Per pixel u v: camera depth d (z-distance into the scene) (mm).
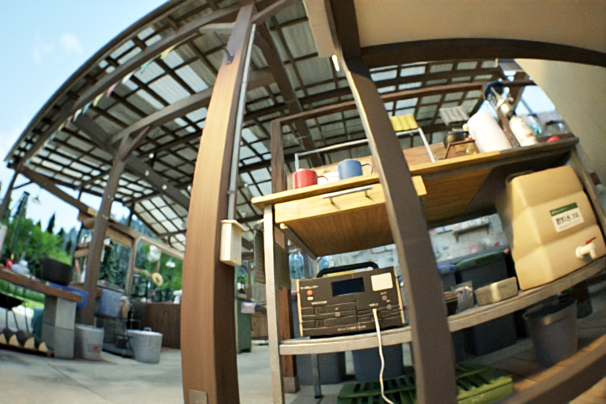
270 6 1536
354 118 4310
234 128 961
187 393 504
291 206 759
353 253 3496
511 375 541
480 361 880
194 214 755
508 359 714
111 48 1856
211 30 1680
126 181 5027
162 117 2619
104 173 4222
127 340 1782
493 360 813
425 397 169
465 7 311
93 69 2093
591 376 103
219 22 1752
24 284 807
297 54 2749
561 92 688
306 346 597
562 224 513
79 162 3742
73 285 2157
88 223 2560
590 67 456
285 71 2406
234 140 930
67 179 4408
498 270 1116
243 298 3383
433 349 189
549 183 578
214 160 836
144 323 3381
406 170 278
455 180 767
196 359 545
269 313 657
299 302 718
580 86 554
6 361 439
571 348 414
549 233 522
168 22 1800
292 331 1186
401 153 290
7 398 214
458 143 742
